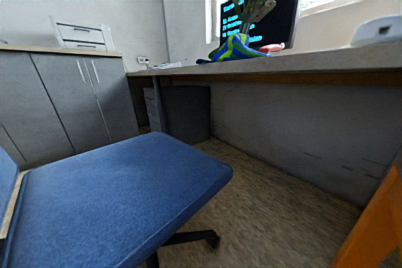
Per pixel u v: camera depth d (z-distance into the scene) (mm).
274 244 612
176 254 582
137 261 210
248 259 563
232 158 1249
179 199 293
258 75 1008
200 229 676
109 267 195
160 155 453
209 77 1421
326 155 838
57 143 1162
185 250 595
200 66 476
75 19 1356
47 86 1034
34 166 1146
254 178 1004
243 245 610
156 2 1730
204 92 1387
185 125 1359
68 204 271
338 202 808
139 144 506
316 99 804
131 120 1475
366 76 618
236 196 857
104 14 1472
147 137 568
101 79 1219
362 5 595
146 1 1664
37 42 1255
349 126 725
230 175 383
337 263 245
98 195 295
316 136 852
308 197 843
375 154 680
